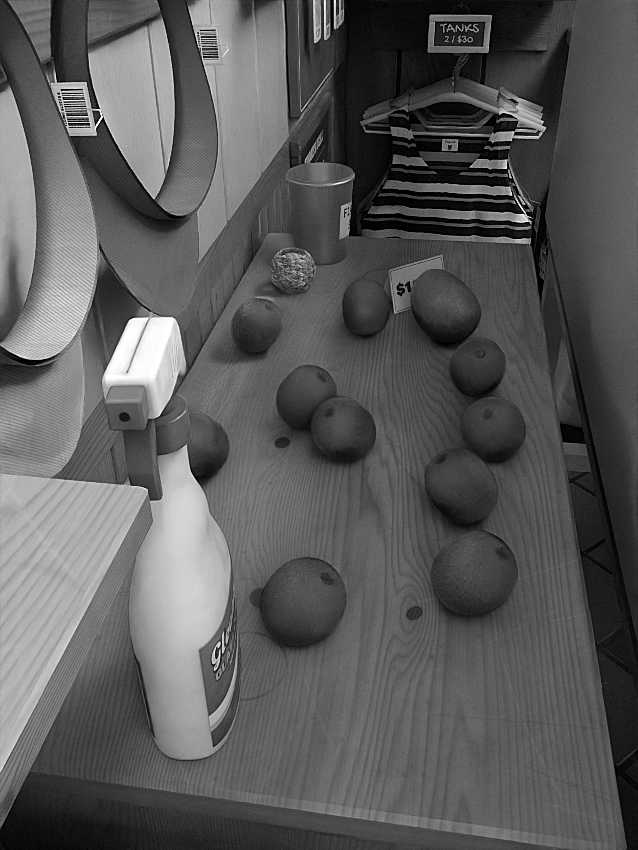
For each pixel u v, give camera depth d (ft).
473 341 2.650
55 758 1.640
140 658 1.473
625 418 2.757
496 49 6.198
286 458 2.480
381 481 2.377
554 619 1.925
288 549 2.142
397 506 2.281
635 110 2.955
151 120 2.432
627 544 2.604
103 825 1.738
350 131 6.777
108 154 1.756
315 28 4.279
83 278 1.607
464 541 1.864
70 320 1.563
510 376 2.865
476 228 6.312
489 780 1.585
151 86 2.412
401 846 1.598
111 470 2.329
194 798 1.591
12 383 1.427
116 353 1.222
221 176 3.222
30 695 0.723
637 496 2.525
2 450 1.450
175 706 1.515
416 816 1.526
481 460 2.145
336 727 1.689
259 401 2.754
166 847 1.747
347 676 1.797
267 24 3.797
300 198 3.548
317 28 4.339
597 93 3.770
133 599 1.462
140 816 1.693
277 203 4.317
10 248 1.699
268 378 2.881
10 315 1.719
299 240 3.688
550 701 1.734
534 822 1.513
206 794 1.581
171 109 2.597
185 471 1.405
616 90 3.331
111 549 0.882
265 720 1.706
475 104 5.817
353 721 1.701
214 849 1.720
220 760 1.630
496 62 6.313
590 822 1.511
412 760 1.623
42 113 1.543
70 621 0.795
